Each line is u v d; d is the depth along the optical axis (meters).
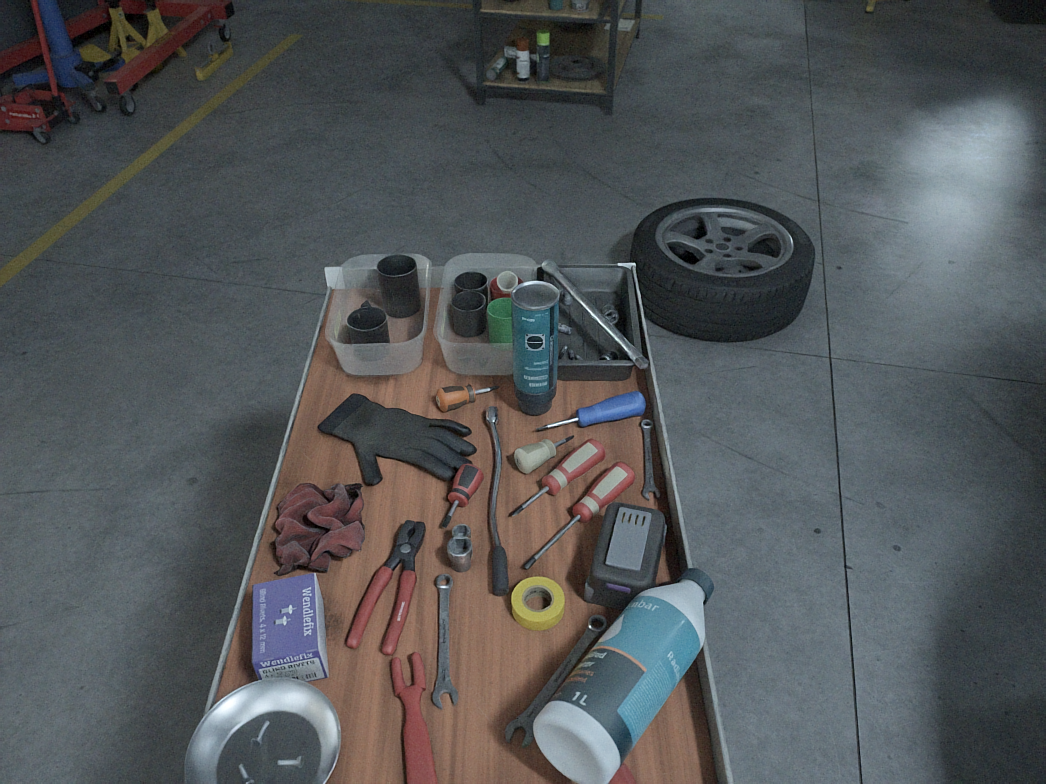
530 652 0.951
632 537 0.992
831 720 1.849
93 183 3.770
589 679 0.795
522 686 0.920
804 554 2.185
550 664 0.939
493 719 0.892
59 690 1.929
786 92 4.416
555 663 0.940
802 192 3.615
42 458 2.486
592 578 0.969
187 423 2.589
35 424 2.596
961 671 1.932
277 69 4.761
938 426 2.532
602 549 0.987
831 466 2.416
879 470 2.402
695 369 2.747
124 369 2.789
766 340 2.855
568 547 1.061
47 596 2.122
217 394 2.688
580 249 3.301
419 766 0.840
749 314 2.749
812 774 1.761
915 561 2.163
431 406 1.261
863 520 2.266
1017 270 3.148
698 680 0.922
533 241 3.350
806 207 3.519
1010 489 2.341
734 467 2.419
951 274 3.134
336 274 1.476
